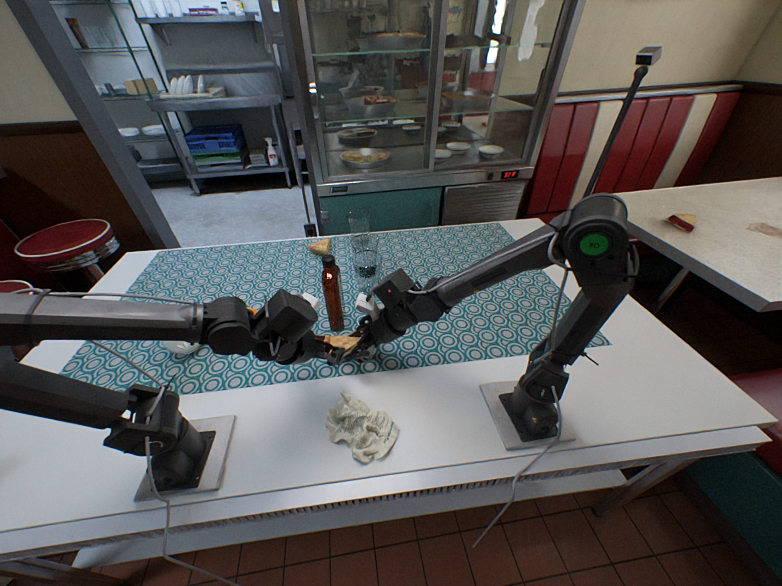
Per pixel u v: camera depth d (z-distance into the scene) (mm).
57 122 1376
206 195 3496
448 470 554
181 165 3426
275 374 720
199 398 679
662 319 1795
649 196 1328
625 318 827
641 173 1805
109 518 515
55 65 1257
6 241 1604
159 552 862
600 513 1049
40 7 1197
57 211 1625
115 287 1005
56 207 1612
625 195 1344
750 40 1585
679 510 1088
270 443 598
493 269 447
